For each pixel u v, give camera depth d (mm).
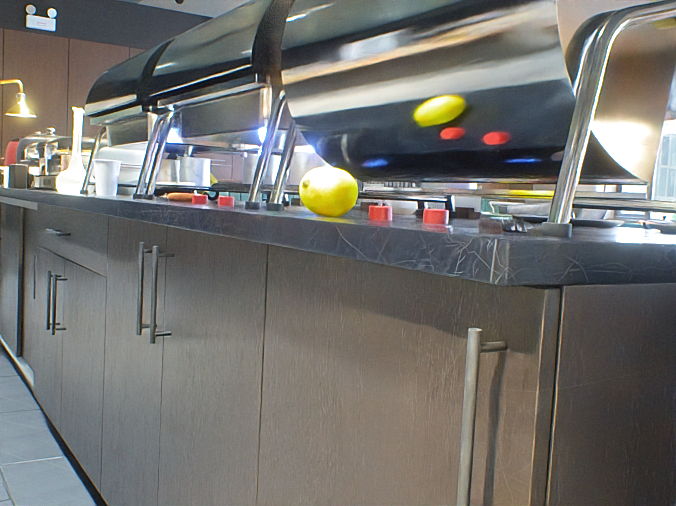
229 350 1256
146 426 1650
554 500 685
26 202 3168
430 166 1109
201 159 2260
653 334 738
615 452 724
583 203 771
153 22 7904
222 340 1282
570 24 768
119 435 1839
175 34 8038
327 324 978
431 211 1012
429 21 928
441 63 925
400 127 1064
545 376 666
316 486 1001
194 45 1687
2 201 3816
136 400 1717
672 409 766
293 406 1058
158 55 2032
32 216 3220
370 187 1360
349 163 1280
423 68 957
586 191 941
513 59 824
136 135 2213
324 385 984
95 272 2075
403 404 834
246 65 1392
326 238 883
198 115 1770
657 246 729
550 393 672
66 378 2377
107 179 2358
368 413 895
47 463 2483
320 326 994
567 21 765
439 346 781
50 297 2438
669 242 762
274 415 1110
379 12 1022
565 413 682
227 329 1264
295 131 1310
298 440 1045
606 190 9313
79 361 2220
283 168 1306
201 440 1364
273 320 1114
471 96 907
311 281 1016
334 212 1062
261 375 1149
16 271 3450
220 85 1550
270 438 1121
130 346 1761
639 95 834
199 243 1378
